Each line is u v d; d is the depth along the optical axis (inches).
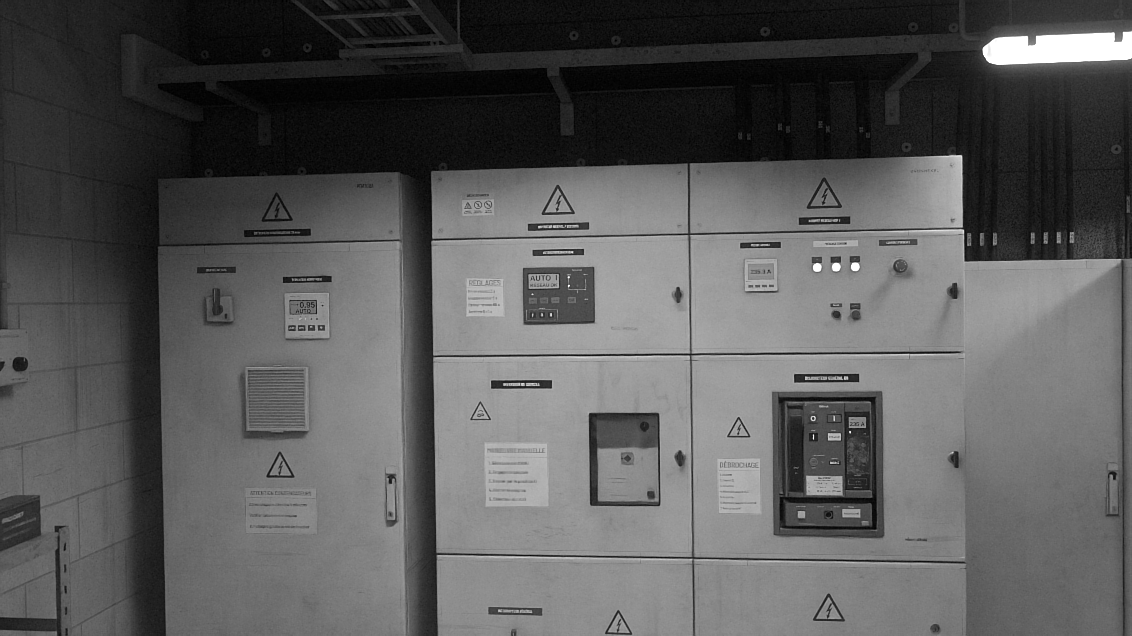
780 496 113.35
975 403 123.71
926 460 108.96
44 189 109.29
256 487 117.77
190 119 141.33
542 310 113.17
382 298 115.60
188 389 118.52
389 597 116.18
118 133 124.27
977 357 123.57
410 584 118.47
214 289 116.10
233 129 142.65
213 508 118.45
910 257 108.74
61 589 85.58
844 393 109.59
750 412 111.03
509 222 114.21
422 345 125.73
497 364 114.20
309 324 116.34
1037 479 123.03
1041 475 122.97
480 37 138.33
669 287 111.79
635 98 136.06
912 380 108.97
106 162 121.52
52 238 110.61
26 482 105.62
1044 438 122.85
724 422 111.38
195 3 142.94
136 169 128.41
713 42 134.72
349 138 140.74
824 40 116.93
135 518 127.15
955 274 108.24
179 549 119.03
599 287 112.69
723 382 111.31
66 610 86.36
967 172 129.00
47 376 109.42
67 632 86.39
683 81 130.16
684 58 118.82
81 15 116.66
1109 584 122.30
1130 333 119.69
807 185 110.32
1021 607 123.54
